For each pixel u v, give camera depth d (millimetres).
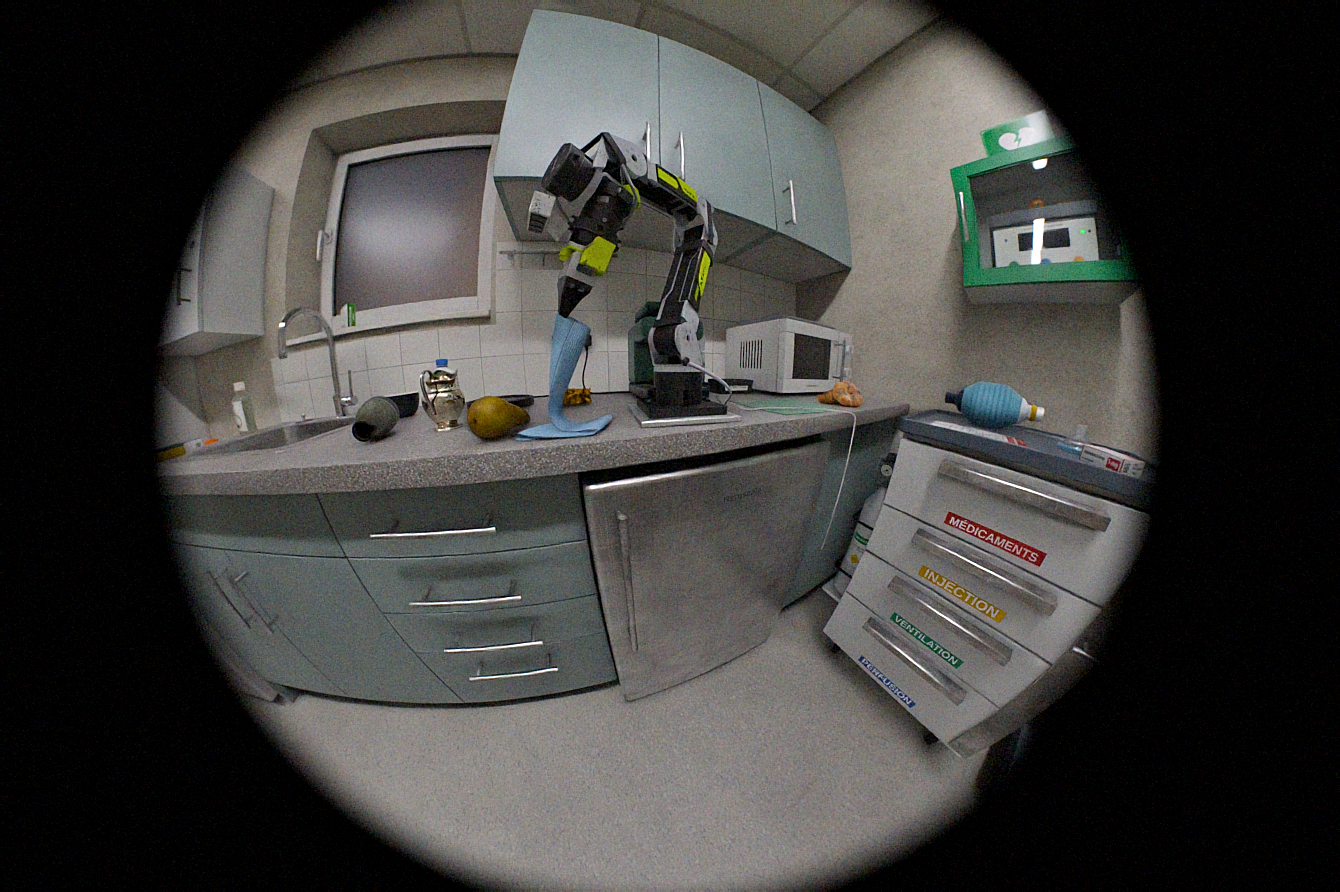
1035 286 199
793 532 513
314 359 450
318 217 381
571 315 772
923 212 459
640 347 676
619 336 846
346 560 222
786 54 389
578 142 384
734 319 993
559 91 320
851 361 873
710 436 358
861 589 489
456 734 319
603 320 814
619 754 364
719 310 959
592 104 358
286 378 404
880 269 673
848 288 821
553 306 744
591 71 319
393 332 569
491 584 326
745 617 548
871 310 749
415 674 294
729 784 278
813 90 522
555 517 342
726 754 355
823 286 932
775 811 194
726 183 527
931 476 357
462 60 317
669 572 397
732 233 666
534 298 716
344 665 220
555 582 367
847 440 584
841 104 510
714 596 465
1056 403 234
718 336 984
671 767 333
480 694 364
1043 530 148
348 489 191
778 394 813
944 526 321
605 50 301
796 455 445
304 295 426
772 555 504
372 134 349
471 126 526
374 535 211
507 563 329
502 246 634
